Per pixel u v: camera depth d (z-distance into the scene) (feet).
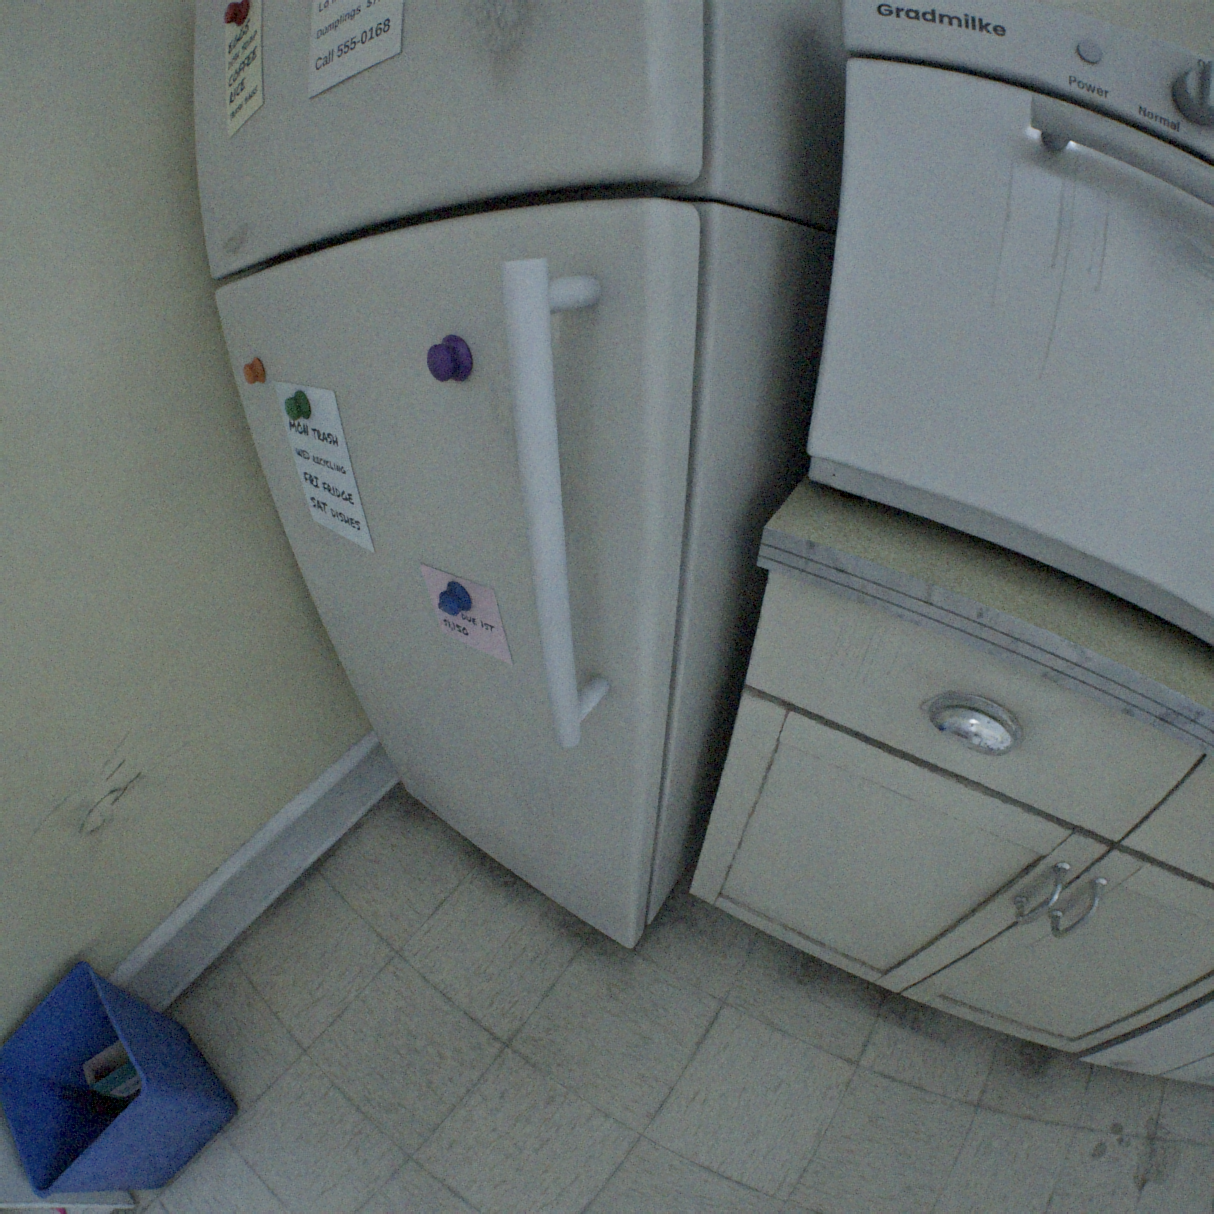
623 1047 2.637
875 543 1.293
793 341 1.418
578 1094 2.405
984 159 0.649
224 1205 1.331
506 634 1.603
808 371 1.675
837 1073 2.400
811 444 1.281
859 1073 2.376
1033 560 1.257
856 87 0.689
